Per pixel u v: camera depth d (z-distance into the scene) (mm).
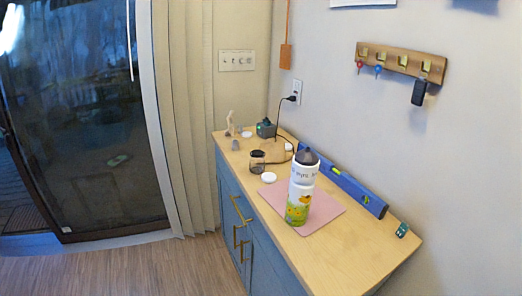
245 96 1203
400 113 509
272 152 821
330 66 738
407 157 505
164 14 784
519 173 215
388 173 575
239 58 1083
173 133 1050
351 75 654
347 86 682
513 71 203
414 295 462
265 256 639
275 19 1017
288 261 450
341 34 649
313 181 460
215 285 1123
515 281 179
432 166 433
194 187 1252
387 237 478
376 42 529
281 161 804
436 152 419
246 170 766
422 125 449
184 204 1278
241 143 958
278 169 778
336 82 727
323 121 836
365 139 648
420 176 469
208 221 1437
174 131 1043
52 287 831
